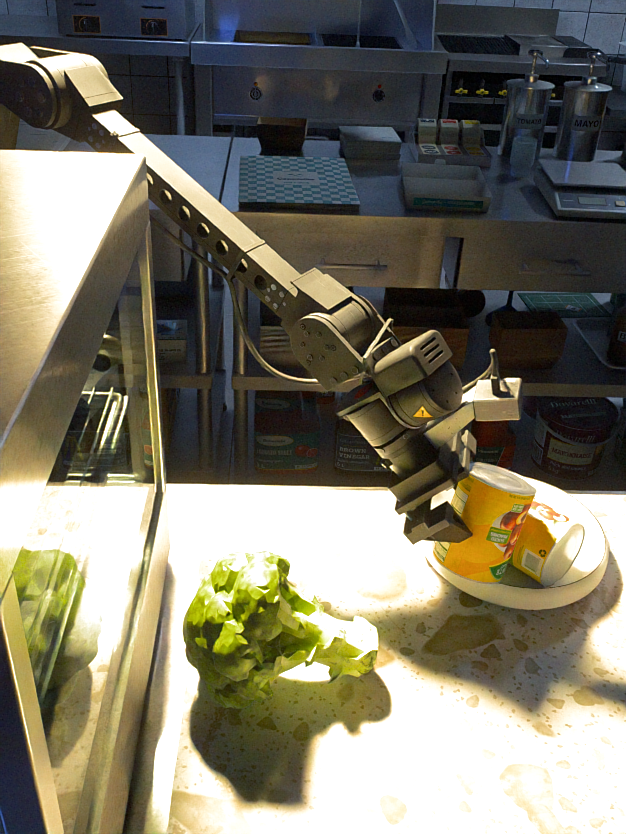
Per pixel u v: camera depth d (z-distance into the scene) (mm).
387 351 810
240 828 668
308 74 4059
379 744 739
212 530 970
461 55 4069
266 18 4387
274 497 1027
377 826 674
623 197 1981
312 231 1932
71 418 456
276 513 1001
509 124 2334
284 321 838
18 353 403
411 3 4370
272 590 698
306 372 2190
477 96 4196
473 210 1968
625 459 2495
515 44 4207
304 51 3919
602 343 2402
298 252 1977
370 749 734
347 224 1925
